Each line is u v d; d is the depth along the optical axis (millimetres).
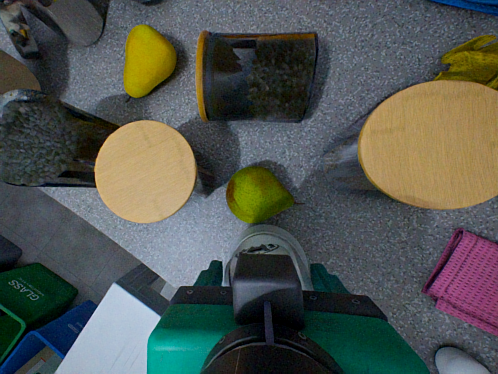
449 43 337
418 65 340
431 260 328
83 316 1234
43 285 1267
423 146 215
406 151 216
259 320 114
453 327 323
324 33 357
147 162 246
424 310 327
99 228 387
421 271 328
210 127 372
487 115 211
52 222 1394
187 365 111
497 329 312
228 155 366
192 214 369
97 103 397
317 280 200
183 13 385
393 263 332
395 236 333
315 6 360
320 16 358
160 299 465
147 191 245
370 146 220
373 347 104
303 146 353
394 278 332
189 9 384
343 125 347
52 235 1391
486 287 313
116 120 392
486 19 334
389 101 220
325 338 108
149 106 386
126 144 250
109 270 1341
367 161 220
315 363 84
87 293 1350
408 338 328
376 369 100
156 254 374
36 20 414
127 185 248
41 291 1226
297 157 353
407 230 332
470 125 212
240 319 115
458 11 338
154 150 246
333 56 353
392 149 218
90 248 1361
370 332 112
